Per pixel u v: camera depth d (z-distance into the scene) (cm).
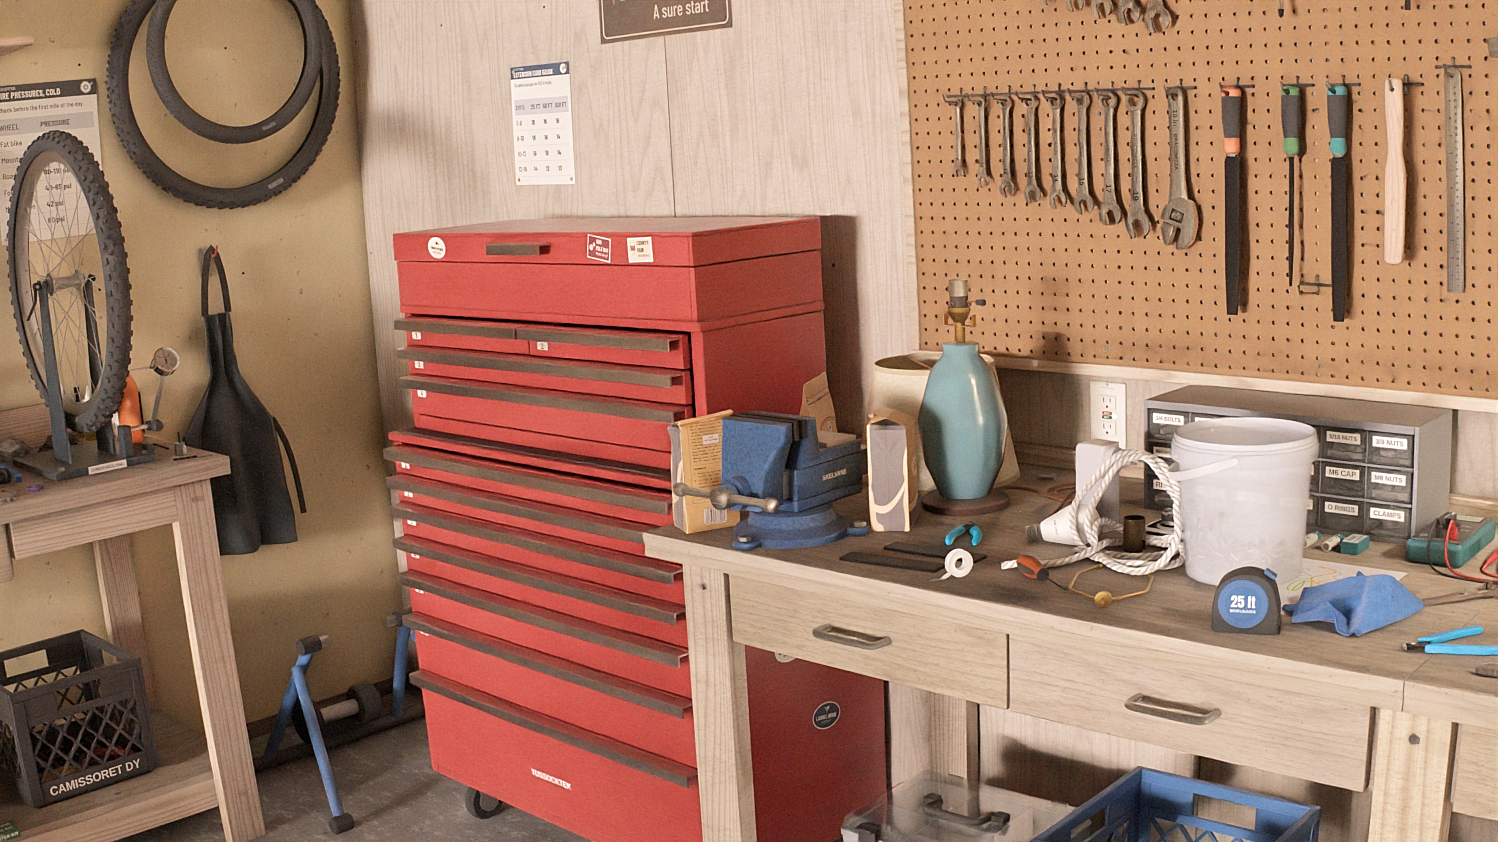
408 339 316.4
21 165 309.8
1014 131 255.3
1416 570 190.7
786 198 297.3
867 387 291.9
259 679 392.5
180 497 312.0
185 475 307.4
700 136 310.3
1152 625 178.4
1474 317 205.2
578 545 280.3
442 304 307.2
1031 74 250.7
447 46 364.5
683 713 269.1
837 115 284.5
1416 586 184.2
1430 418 203.3
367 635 416.7
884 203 280.8
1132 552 208.8
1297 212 222.2
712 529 234.7
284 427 391.9
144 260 357.7
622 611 275.6
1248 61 222.8
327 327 398.5
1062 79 246.7
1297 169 220.8
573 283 277.1
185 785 321.6
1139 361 246.9
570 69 334.4
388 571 420.1
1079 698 190.4
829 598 217.8
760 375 268.8
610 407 269.8
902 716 300.8
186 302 367.5
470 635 309.3
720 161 307.7
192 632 318.1
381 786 360.2
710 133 308.2
